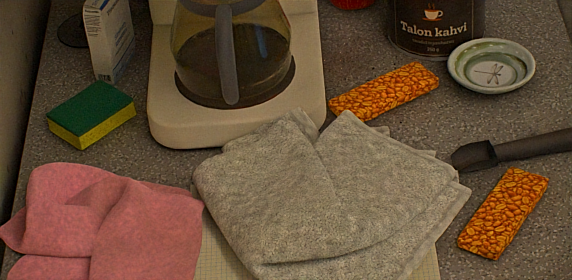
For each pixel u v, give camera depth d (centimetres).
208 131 138.3
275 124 135.0
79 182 136.4
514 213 127.2
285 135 133.7
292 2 150.0
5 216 139.5
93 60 148.9
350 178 128.9
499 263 124.2
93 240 129.6
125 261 125.8
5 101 143.7
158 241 129.8
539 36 151.4
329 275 122.7
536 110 141.2
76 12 163.1
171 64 146.1
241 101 139.4
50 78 152.8
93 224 130.7
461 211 130.1
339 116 137.2
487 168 134.7
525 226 127.7
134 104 147.7
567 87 143.8
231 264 127.0
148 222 130.6
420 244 124.8
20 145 149.4
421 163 132.3
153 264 127.7
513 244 126.0
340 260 123.2
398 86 143.8
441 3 144.4
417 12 145.9
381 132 139.7
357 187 127.8
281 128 134.4
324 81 148.1
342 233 120.4
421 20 146.3
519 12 155.4
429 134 139.6
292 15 151.5
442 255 125.7
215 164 133.3
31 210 130.2
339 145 133.6
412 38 148.5
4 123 142.4
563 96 142.6
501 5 156.8
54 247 128.7
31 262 129.0
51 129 144.7
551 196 130.7
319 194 123.4
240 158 133.7
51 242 128.7
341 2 156.7
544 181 130.4
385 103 141.9
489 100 143.1
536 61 147.8
